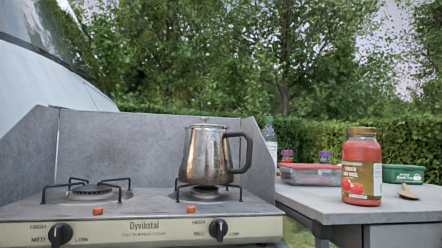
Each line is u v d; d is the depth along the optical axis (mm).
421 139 2973
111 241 486
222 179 653
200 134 665
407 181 900
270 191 700
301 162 5665
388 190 758
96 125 879
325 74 9231
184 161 671
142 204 585
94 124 878
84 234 477
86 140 871
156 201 619
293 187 756
